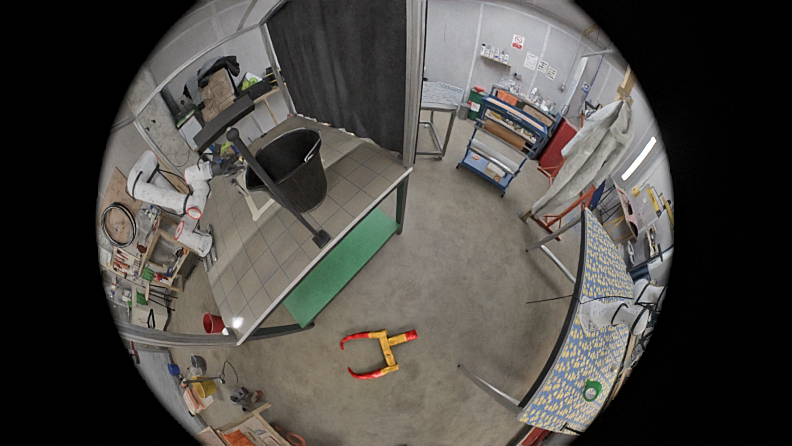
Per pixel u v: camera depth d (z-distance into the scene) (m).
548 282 1.147
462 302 1.192
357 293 1.279
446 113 2.705
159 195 0.226
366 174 0.775
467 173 1.876
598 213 1.475
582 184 0.645
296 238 0.626
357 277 1.345
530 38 0.796
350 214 0.670
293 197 0.539
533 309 1.051
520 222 1.514
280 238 0.628
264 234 0.640
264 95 1.203
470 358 0.944
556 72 0.928
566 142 1.332
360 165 0.809
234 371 0.779
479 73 2.016
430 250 1.433
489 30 1.158
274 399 0.713
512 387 0.697
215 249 0.603
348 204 0.694
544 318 0.976
